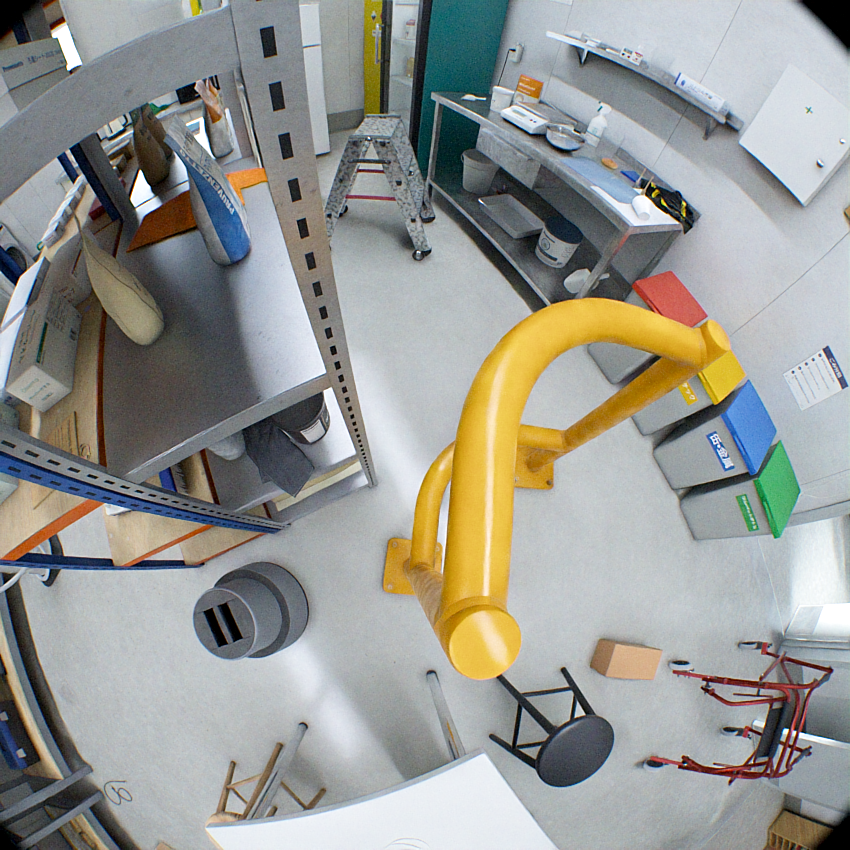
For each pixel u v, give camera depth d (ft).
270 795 1.710
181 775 2.529
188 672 3.306
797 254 2.135
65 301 1.370
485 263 6.237
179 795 2.327
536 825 1.250
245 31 0.246
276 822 1.157
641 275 4.826
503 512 1.147
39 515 1.094
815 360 2.461
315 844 1.106
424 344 5.398
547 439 3.569
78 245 1.490
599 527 4.556
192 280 1.702
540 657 3.844
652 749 3.140
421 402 5.032
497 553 1.090
